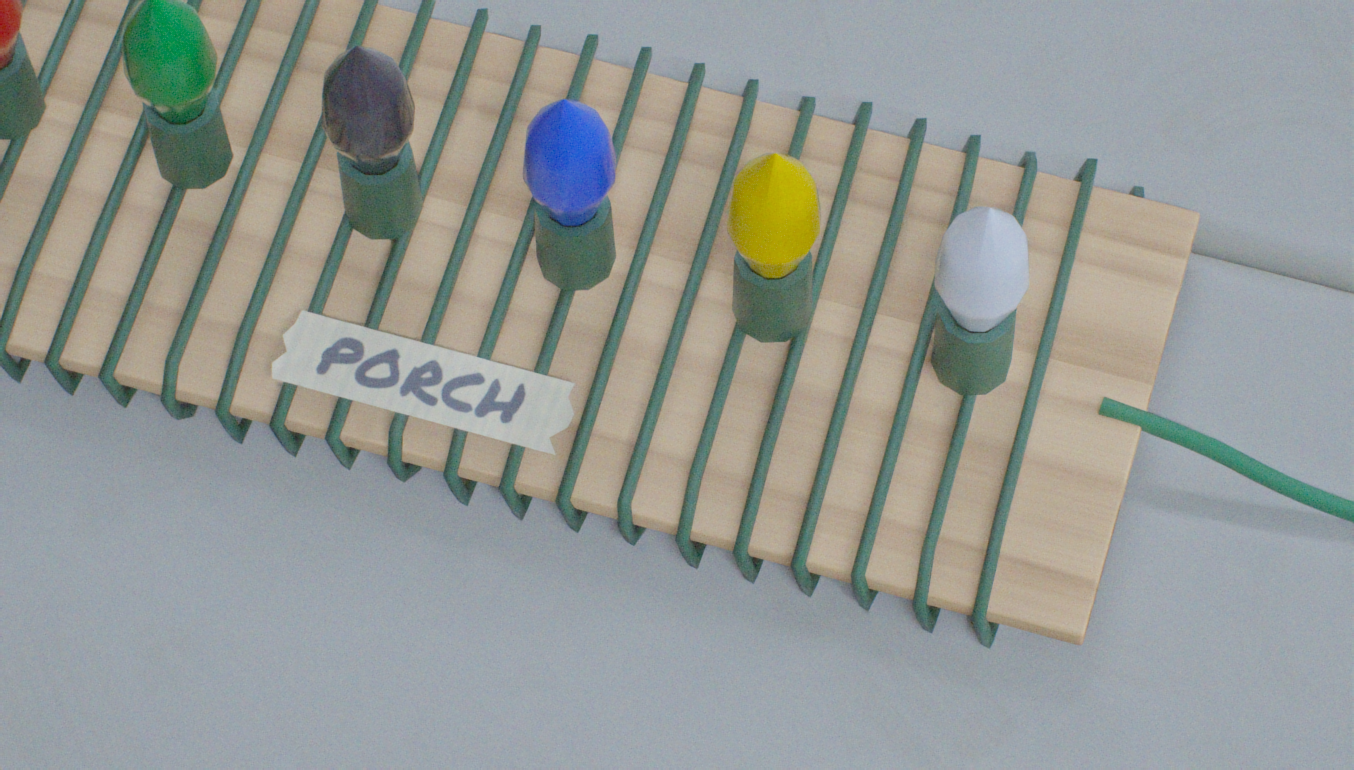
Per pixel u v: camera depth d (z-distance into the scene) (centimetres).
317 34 83.2
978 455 77.9
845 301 79.7
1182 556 78.0
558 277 79.0
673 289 79.9
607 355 78.6
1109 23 84.6
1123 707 76.3
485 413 77.8
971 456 77.9
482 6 85.0
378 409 78.6
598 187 75.7
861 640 77.1
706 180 81.3
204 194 81.2
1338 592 77.5
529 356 79.2
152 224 80.9
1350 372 80.1
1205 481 78.9
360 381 78.2
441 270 80.2
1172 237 80.4
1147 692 76.5
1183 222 80.6
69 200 81.2
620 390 78.7
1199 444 78.0
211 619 77.5
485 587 77.8
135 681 76.9
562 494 77.1
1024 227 80.6
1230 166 82.7
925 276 80.0
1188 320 80.8
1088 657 76.9
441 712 76.4
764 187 73.8
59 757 76.1
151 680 76.9
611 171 75.9
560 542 78.3
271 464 79.3
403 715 76.4
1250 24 84.5
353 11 83.5
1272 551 78.0
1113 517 77.1
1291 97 83.6
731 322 79.5
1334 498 78.0
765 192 73.8
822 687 76.6
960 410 77.9
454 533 78.4
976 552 76.8
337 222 80.8
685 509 77.0
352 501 78.8
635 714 76.4
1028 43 84.3
